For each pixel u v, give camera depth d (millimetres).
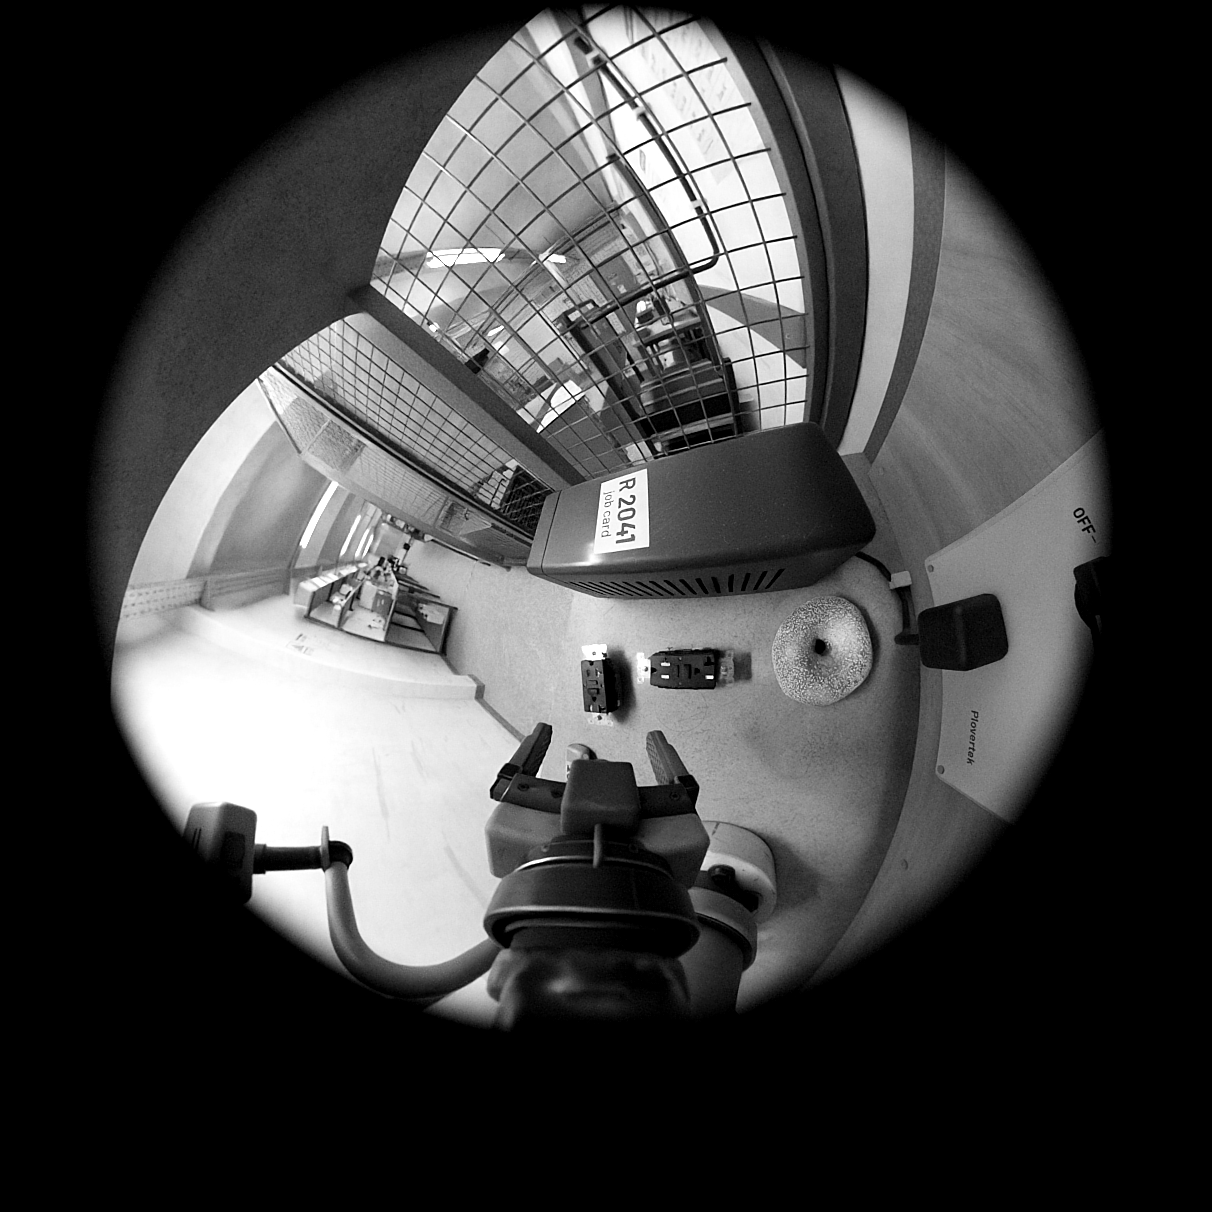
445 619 2264
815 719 84
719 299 481
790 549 84
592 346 638
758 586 148
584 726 207
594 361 678
